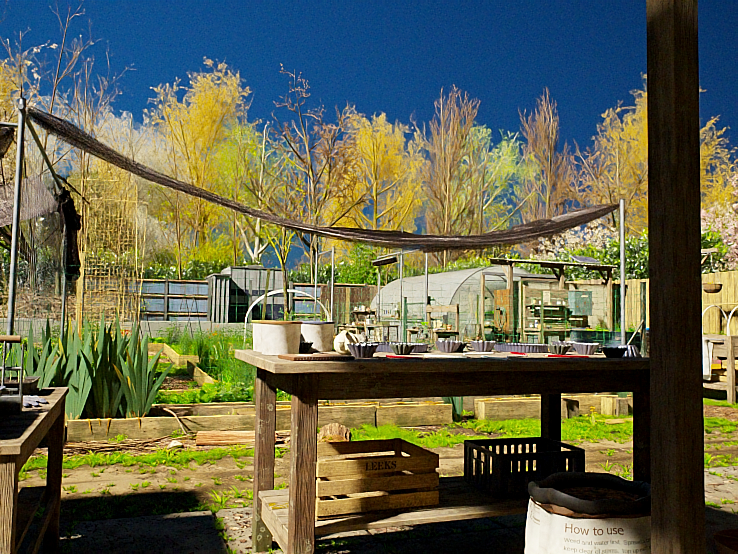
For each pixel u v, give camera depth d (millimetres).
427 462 2308
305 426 1979
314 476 1980
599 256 14796
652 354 1523
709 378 7647
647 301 12691
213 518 2911
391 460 2254
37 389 2486
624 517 1610
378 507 2227
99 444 4318
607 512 1609
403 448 2586
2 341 1862
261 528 2506
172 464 3899
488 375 2240
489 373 2242
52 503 2355
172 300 19247
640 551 1604
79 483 3475
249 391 5845
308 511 1968
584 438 5121
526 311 11971
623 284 7147
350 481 2192
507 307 12165
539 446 2831
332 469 2170
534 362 2231
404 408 5526
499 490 2438
